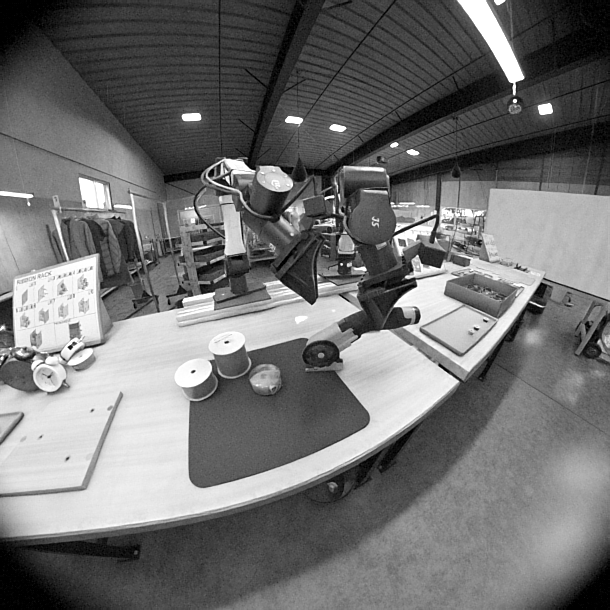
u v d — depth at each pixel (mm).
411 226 241
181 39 1826
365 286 308
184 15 1375
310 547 437
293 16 1837
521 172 5685
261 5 1550
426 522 467
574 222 974
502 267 1293
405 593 250
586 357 1016
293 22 1975
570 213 990
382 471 736
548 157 4303
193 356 419
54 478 96
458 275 977
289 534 485
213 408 288
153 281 4018
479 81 2856
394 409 287
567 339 1346
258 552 407
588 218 843
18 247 1204
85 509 90
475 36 1681
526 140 4733
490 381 1145
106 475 137
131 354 397
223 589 268
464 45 1985
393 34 2174
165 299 2908
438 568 296
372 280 298
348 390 334
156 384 321
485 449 697
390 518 518
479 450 705
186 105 3986
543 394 870
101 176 3146
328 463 211
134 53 1711
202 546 391
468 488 546
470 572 250
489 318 521
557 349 1250
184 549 362
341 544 443
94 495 108
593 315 1707
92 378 293
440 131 6198
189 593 232
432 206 11633
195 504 143
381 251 283
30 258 1417
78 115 1859
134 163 4887
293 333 521
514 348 1433
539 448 568
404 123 5990
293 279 337
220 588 269
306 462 213
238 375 367
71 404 207
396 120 6017
